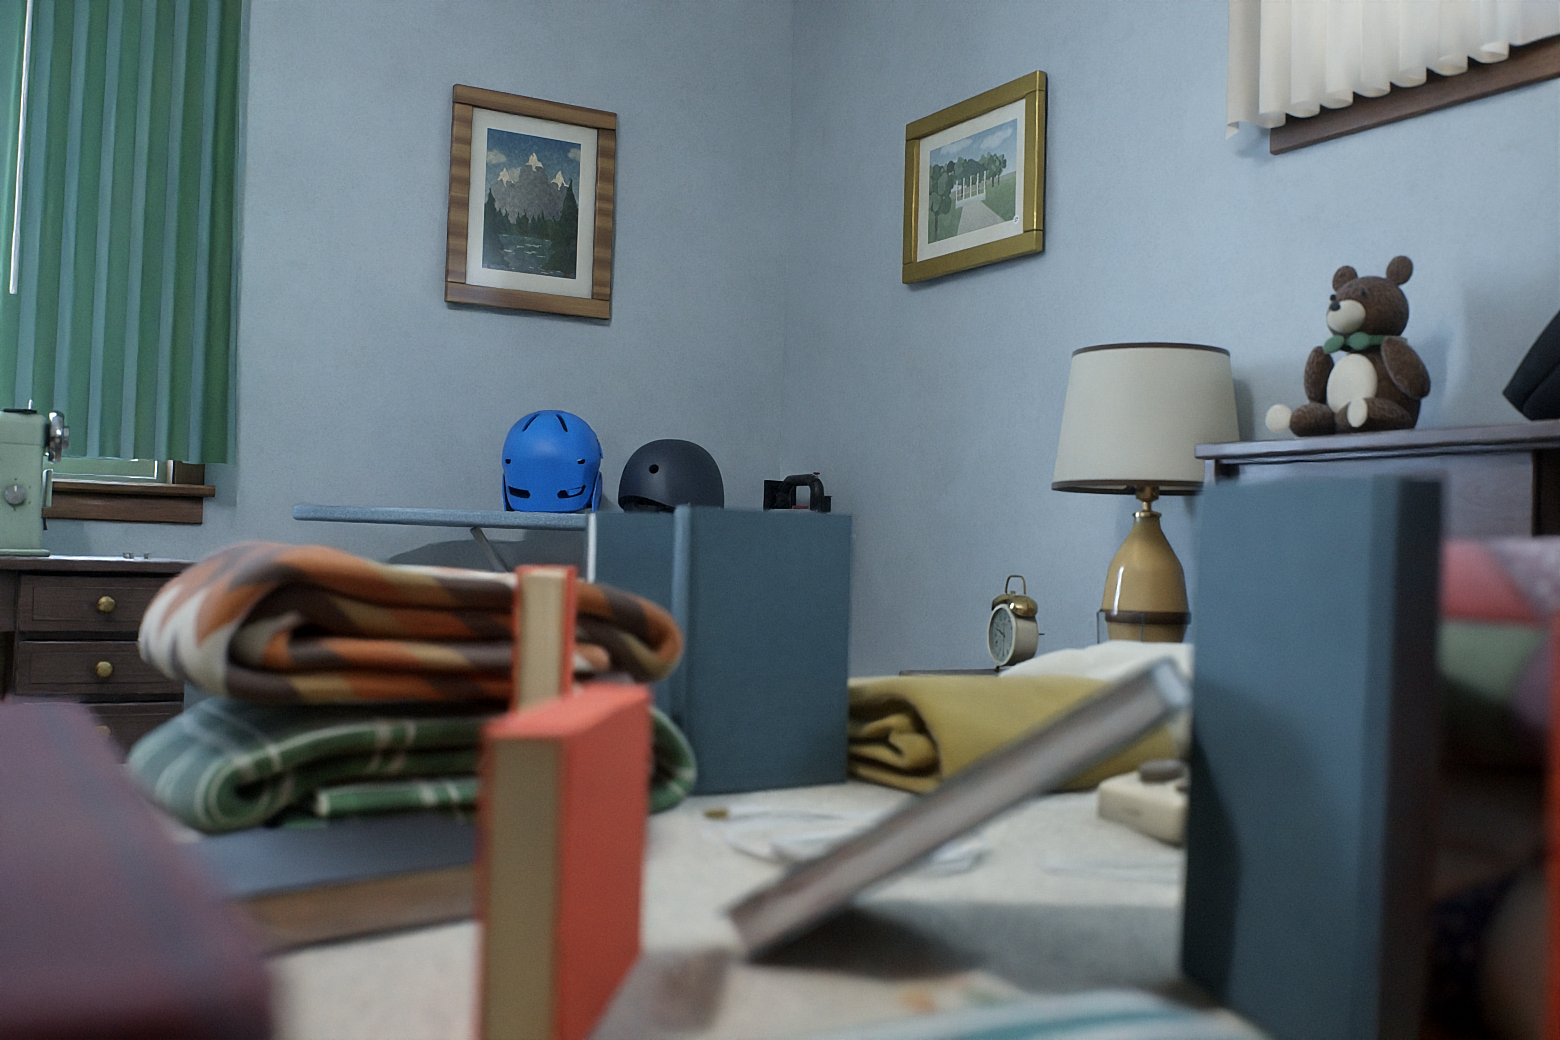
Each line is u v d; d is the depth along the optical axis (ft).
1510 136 6.671
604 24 11.665
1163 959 2.687
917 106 10.861
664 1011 2.303
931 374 10.574
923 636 10.529
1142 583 7.660
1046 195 9.538
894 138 11.111
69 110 9.499
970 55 10.314
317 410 10.518
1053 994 2.435
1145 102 8.770
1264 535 2.315
